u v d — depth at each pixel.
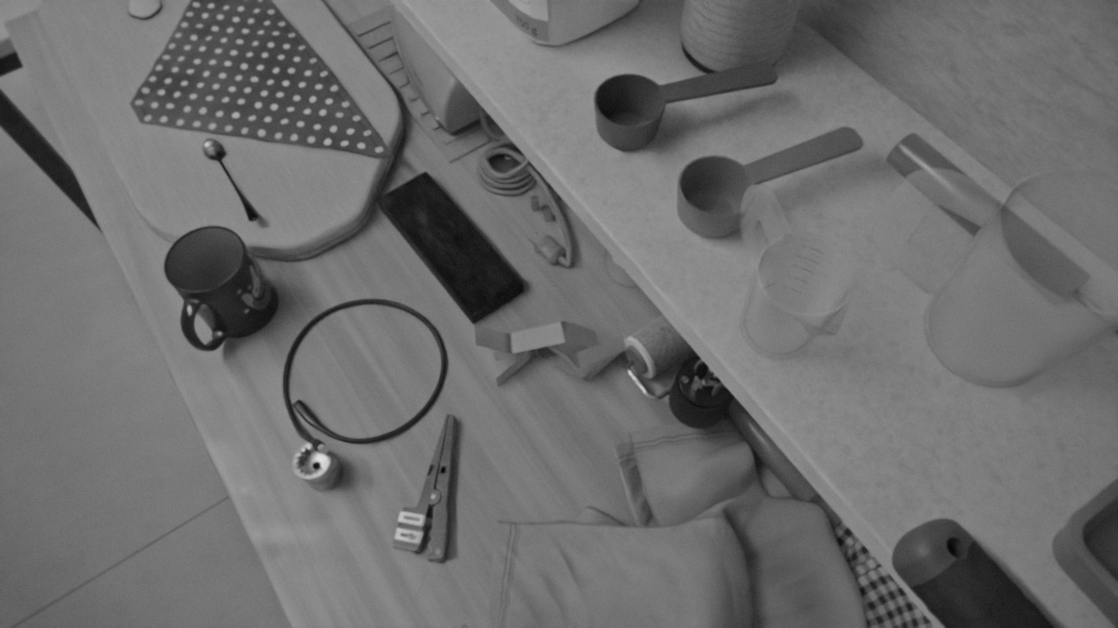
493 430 0.757
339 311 0.827
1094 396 0.370
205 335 0.816
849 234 0.419
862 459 0.357
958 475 0.352
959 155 0.445
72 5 1.035
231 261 0.818
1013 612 0.296
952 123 0.459
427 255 0.836
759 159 0.412
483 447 0.748
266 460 0.746
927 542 0.308
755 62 0.464
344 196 0.866
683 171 0.409
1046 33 0.383
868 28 0.476
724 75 0.443
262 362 0.799
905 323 0.392
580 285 0.837
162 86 0.953
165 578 1.513
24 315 1.816
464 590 0.683
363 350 0.803
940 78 0.450
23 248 1.911
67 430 1.670
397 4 0.535
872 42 0.479
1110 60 0.364
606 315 0.818
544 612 0.656
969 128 0.451
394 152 0.923
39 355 1.762
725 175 0.422
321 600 0.682
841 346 0.386
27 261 1.891
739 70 0.445
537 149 0.453
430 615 0.674
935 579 0.304
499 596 0.675
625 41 0.497
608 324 0.813
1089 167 0.401
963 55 0.429
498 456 0.744
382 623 0.671
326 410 0.771
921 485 0.350
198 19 1.013
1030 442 0.359
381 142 0.902
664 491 0.712
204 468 1.622
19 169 2.037
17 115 1.246
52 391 1.717
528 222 0.880
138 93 0.945
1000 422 0.365
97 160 0.939
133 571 1.521
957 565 0.303
